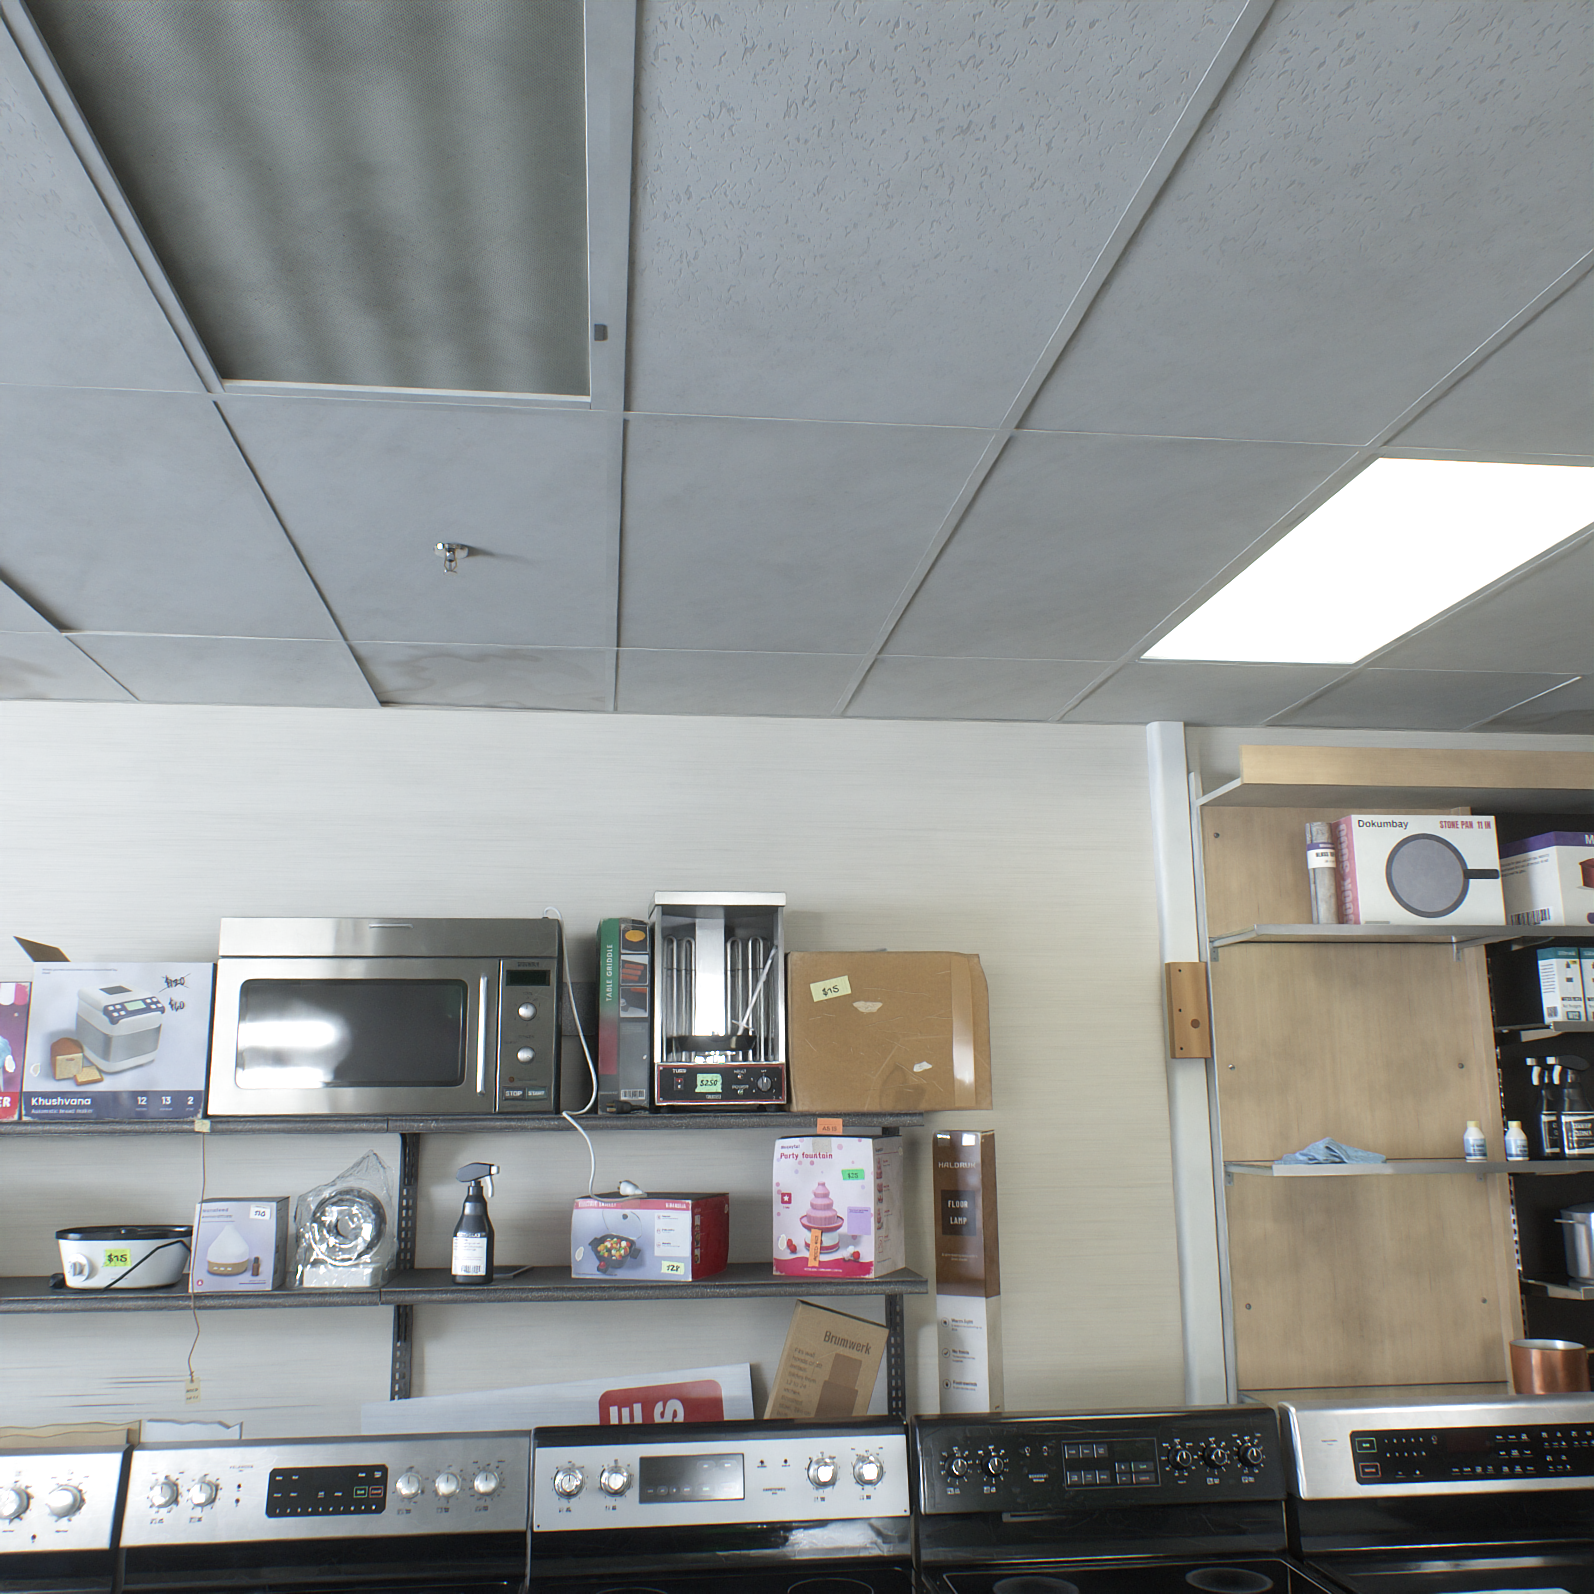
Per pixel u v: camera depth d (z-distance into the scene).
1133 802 4.203
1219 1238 3.927
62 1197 3.666
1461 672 3.753
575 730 4.053
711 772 4.075
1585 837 3.931
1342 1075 4.007
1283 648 3.578
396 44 1.520
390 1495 2.939
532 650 3.515
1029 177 1.735
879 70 1.553
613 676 3.720
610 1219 3.491
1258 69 1.556
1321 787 3.884
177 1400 3.606
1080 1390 3.863
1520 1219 4.017
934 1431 3.037
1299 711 4.131
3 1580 2.845
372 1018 3.436
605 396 2.257
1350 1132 3.978
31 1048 3.321
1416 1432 3.101
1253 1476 3.073
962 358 2.156
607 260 1.895
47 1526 2.844
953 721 4.185
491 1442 2.999
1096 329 2.078
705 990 3.821
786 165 1.709
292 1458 2.948
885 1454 3.053
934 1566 2.978
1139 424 2.370
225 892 3.858
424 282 1.958
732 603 3.198
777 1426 3.051
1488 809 4.200
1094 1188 3.972
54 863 3.822
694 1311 3.789
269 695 3.869
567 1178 3.817
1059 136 1.662
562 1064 3.872
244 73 1.560
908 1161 3.928
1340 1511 3.065
